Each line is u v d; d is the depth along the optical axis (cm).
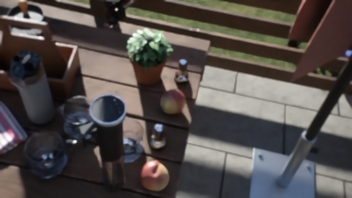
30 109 121.4
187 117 135.3
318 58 104.5
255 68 233.3
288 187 205.9
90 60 147.3
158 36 133.2
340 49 111.1
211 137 221.3
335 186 209.8
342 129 232.1
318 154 220.6
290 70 230.4
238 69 236.7
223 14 209.4
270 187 205.0
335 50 109.6
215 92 241.1
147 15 277.8
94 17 207.1
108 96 94.3
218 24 214.9
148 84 141.3
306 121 233.4
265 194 202.5
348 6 93.9
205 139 220.2
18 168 119.5
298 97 243.9
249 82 248.1
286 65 259.4
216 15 210.8
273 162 213.9
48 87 120.2
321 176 212.6
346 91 232.6
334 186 209.8
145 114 134.7
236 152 216.8
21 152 122.7
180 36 204.1
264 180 207.1
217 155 214.7
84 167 121.2
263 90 245.0
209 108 233.4
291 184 207.1
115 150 100.3
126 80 143.0
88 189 117.1
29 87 113.5
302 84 235.3
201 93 239.7
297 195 203.8
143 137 129.1
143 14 278.1
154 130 121.0
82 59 147.3
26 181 117.3
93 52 149.8
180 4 210.3
